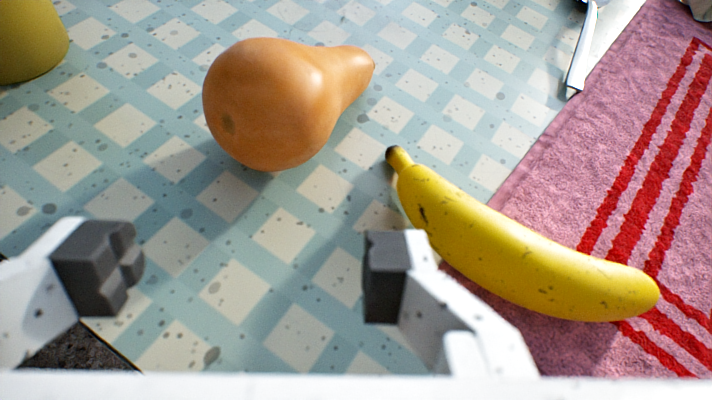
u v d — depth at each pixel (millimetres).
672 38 346
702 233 238
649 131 277
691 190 253
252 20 276
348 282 192
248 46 167
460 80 279
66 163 200
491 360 61
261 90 164
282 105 165
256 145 173
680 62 329
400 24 300
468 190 231
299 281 188
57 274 78
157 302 174
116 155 207
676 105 298
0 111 209
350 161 228
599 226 228
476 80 282
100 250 79
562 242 218
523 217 223
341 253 199
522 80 290
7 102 212
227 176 211
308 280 189
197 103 232
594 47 326
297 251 196
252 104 164
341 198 215
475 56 295
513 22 326
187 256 186
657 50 332
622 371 187
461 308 71
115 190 197
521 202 228
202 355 166
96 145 208
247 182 211
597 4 353
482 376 59
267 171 196
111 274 86
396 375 174
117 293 86
